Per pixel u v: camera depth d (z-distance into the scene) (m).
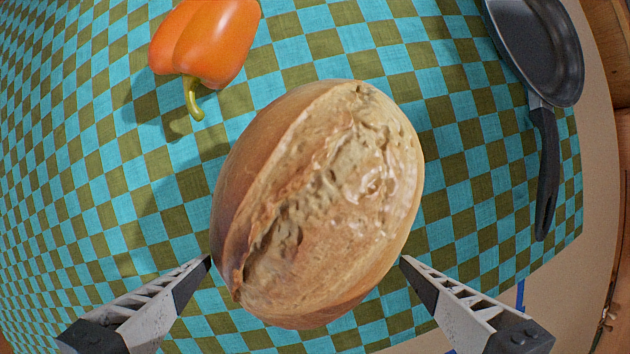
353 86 0.108
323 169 0.093
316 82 0.111
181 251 0.221
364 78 0.217
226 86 0.210
